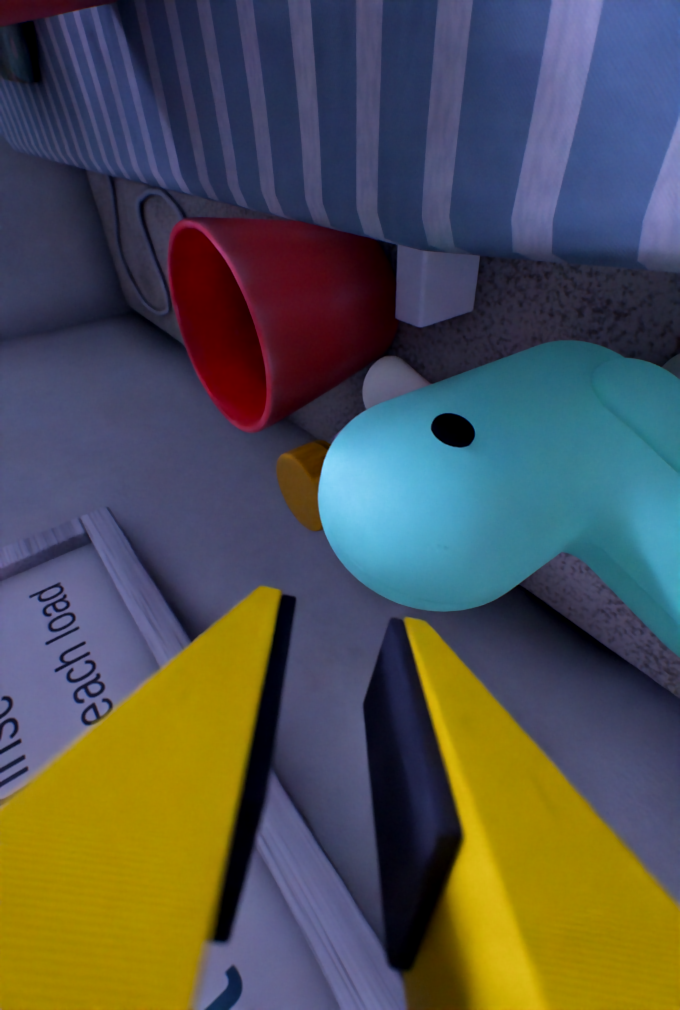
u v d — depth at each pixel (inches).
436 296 8.51
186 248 10.17
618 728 9.44
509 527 4.28
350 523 4.40
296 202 5.23
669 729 9.40
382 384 5.68
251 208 6.21
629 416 5.07
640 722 9.52
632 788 8.63
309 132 4.61
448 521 4.16
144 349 24.84
